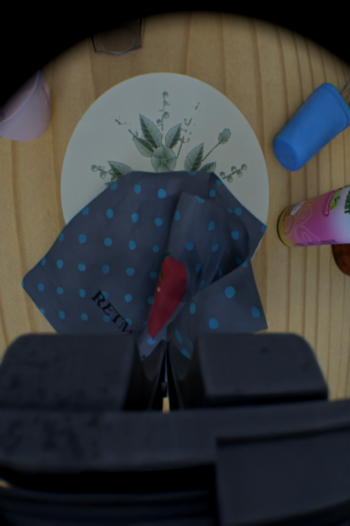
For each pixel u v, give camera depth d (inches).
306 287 14.49
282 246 13.73
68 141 10.71
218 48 11.09
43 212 11.08
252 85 11.79
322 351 15.56
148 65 10.69
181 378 2.58
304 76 12.15
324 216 9.35
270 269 13.84
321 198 9.75
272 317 14.40
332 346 15.65
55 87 10.03
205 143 11.47
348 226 8.32
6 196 10.57
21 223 10.95
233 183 12.04
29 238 11.16
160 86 10.38
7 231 10.88
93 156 10.52
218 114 11.15
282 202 13.27
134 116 10.56
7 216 10.75
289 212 12.12
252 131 11.46
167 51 10.70
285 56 11.74
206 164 11.72
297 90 12.25
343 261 13.88
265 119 12.26
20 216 10.89
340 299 15.13
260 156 11.78
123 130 10.61
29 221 11.02
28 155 10.44
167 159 11.38
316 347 15.40
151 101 10.52
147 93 10.37
